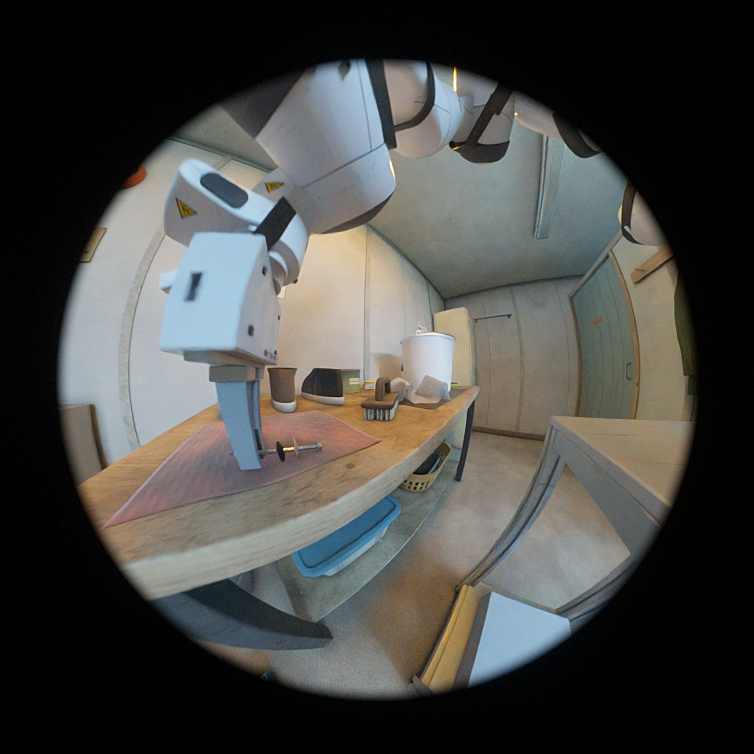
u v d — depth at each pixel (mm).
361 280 810
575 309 623
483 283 1439
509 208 354
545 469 121
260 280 56
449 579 206
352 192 54
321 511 61
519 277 1054
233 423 69
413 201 553
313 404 377
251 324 58
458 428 1439
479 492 701
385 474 105
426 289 1577
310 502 65
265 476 78
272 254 67
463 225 678
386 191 60
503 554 117
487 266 1097
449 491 794
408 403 396
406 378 704
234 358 61
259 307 65
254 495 56
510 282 1217
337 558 189
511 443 1237
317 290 606
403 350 709
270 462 98
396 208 633
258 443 93
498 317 1500
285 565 193
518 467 803
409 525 447
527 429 1228
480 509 553
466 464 1088
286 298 501
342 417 266
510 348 1425
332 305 678
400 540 369
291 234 67
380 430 203
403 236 935
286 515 50
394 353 1072
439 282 1650
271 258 69
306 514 55
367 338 863
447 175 297
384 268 975
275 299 101
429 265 1328
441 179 336
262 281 59
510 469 822
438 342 581
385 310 989
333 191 51
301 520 51
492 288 1476
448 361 608
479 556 266
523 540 234
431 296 1689
